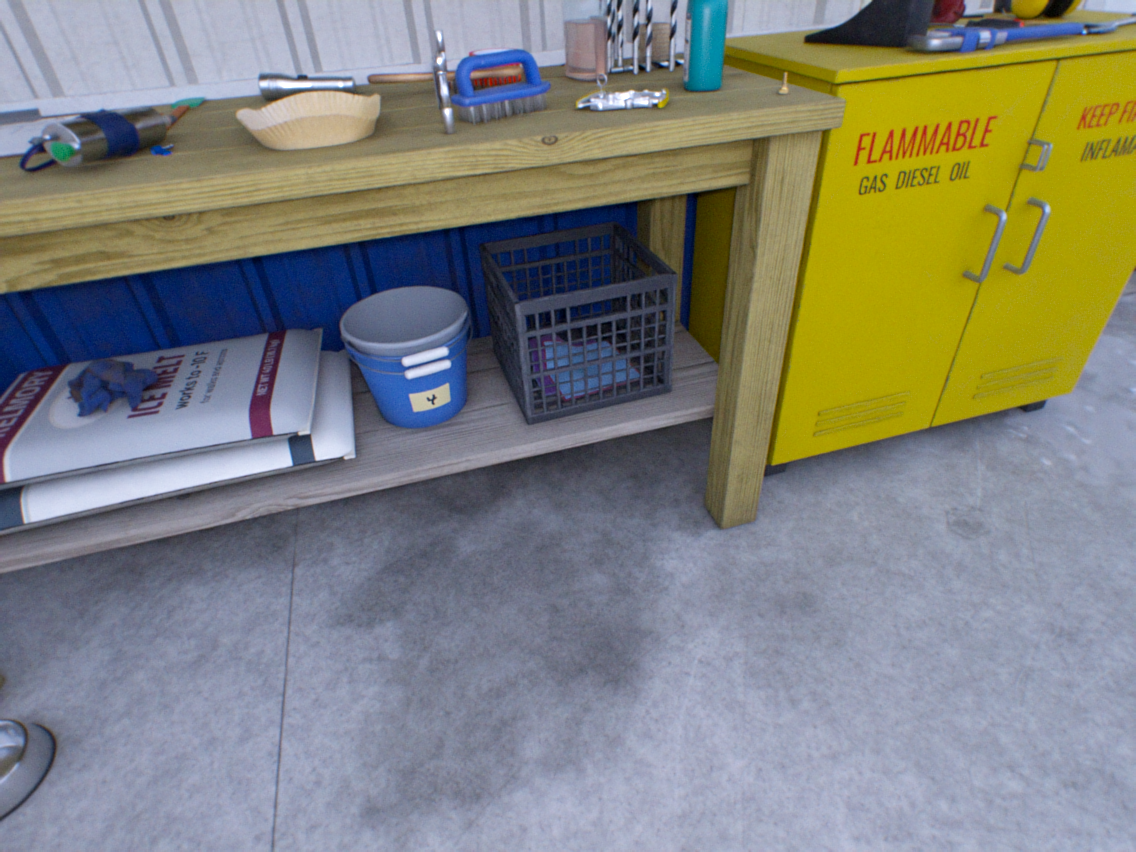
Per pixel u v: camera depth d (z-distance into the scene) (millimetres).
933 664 1198
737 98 997
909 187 1211
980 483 1573
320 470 1275
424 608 1357
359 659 1266
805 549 1434
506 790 1057
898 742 1087
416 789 1065
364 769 1095
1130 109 1251
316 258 1476
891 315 1381
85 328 1423
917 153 1173
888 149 1153
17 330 1388
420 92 1176
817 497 1563
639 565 1421
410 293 1414
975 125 1174
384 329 1423
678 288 1643
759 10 1441
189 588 1432
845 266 1273
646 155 992
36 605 1415
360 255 1481
